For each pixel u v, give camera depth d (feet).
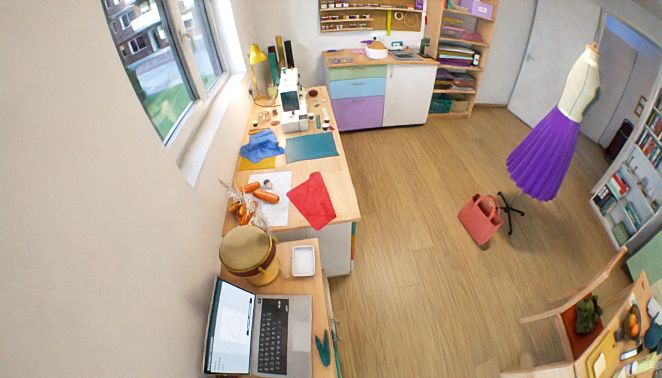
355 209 3.243
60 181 0.697
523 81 8.181
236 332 1.966
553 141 3.174
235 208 3.095
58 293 0.530
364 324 4.239
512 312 3.849
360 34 7.069
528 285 4.179
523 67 7.819
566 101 2.697
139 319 1.174
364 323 4.253
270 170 3.890
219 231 3.055
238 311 2.118
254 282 2.619
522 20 6.150
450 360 3.473
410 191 6.533
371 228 5.803
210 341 1.617
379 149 7.867
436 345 3.748
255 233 2.237
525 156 3.992
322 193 3.448
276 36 6.237
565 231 4.926
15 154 0.323
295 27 6.600
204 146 3.062
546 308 3.638
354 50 7.256
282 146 4.321
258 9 5.867
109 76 1.082
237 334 1.966
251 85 5.722
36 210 0.487
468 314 4.069
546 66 6.511
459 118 9.167
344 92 7.119
